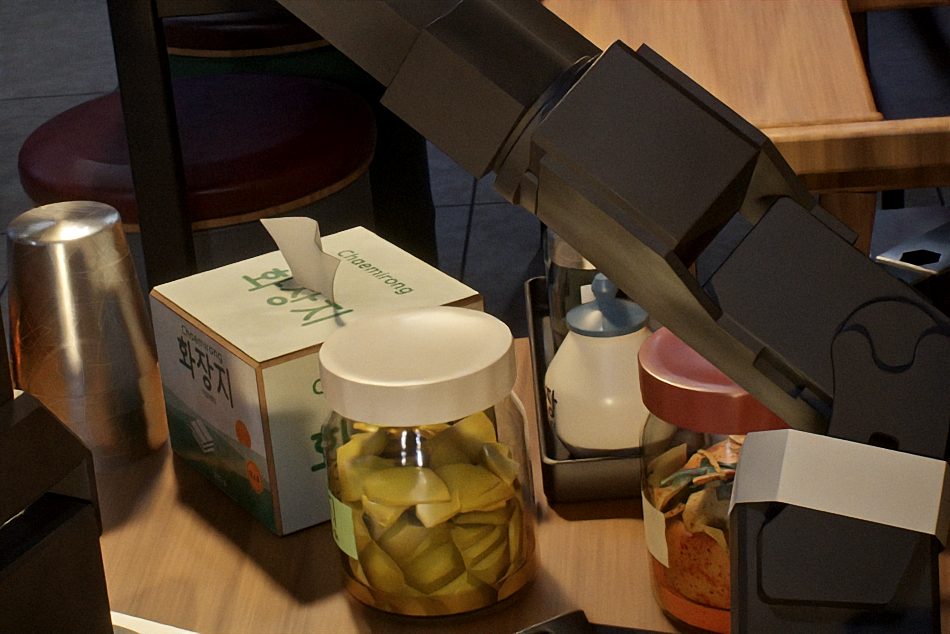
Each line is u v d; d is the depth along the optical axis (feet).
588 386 3.794
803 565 2.021
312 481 3.794
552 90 2.166
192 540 3.823
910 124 4.887
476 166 2.189
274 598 3.637
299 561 3.729
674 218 2.044
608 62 2.083
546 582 3.600
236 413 3.815
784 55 5.448
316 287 3.930
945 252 3.786
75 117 8.597
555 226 2.221
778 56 5.446
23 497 2.774
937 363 2.058
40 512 2.875
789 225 2.113
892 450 2.038
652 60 2.088
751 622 2.054
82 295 3.991
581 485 3.786
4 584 2.755
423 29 2.168
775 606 2.057
